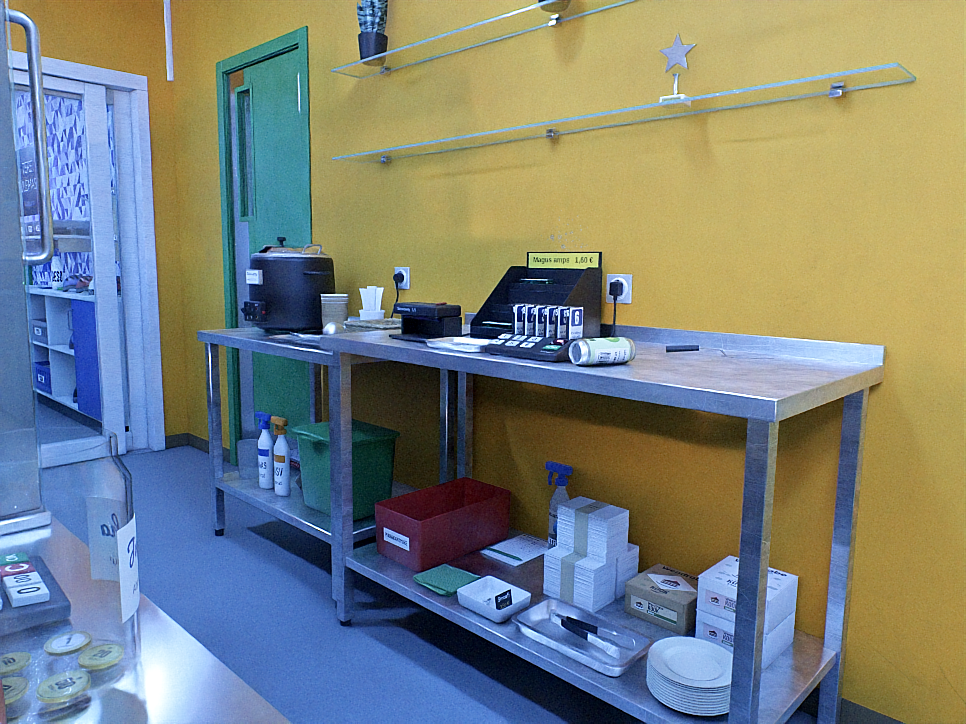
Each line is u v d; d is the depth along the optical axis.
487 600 1.866
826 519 1.711
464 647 2.073
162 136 4.019
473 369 1.631
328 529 2.315
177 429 4.256
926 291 1.523
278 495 2.642
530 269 2.198
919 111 1.502
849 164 1.606
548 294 2.054
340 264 3.032
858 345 1.607
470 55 2.395
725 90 1.791
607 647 1.619
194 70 3.822
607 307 2.098
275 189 3.371
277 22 3.209
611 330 2.070
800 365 1.553
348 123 2.904
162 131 4.016
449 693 1.850
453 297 2.558
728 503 1.885
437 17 2.489
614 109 2.022
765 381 1.326
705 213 1.858
